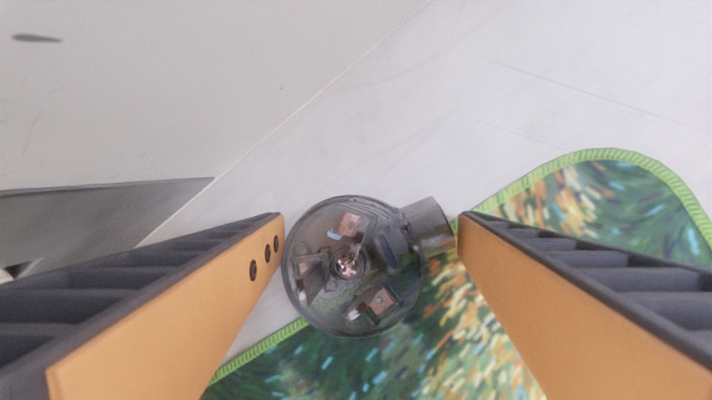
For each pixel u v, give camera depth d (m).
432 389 0.116
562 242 0.066
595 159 0.103
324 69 0.094
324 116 0.112
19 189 0.054
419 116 0.109
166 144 0.072
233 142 0.096
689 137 0.101
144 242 0.122
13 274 0.080
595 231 0.105
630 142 0.103
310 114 0.112
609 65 0.102
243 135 0.097
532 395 0.113
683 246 0.103
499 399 0.114
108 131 0.055
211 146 0.088
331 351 0.118
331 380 0.119
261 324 0.121
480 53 0.105
